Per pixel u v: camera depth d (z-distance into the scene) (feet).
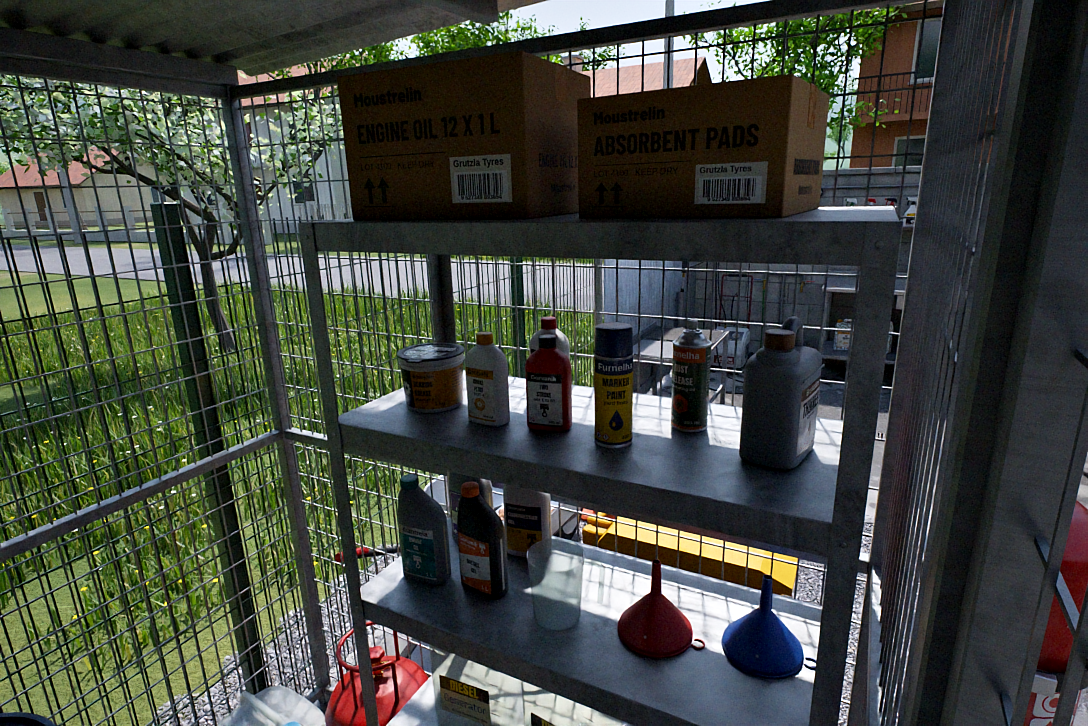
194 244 22.344
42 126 19.608
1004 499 1.046
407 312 29.089
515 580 4.413
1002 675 1.120
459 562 4.647
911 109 3.207
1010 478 1.033
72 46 4.379
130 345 4.994
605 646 3.754
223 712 7.266
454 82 3.121
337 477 4.031
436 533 4.262
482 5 4.042
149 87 4.876
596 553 4.705
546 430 3.648
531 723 4.270
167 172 20.747
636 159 2.846
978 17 2.259
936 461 1.966
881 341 2.310
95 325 29.337
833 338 19.428
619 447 3.397
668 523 4.485
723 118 2.593
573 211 3.639
